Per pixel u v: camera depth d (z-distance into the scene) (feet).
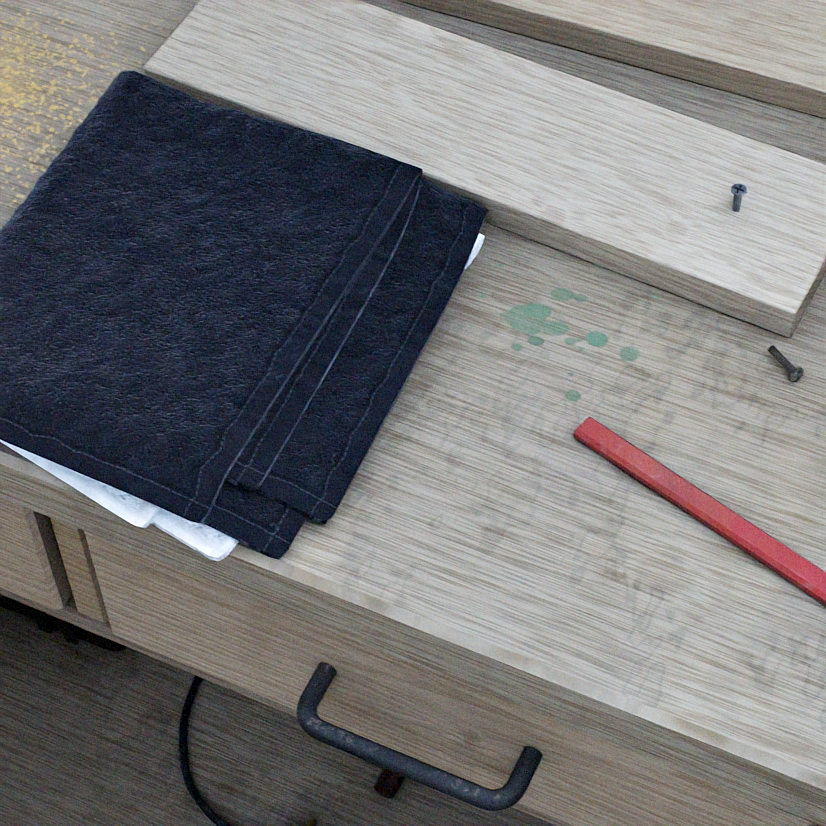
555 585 2.916
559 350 3.168
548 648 2.856
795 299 3.132
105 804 5.210
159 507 2.983
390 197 3.216
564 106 3.388
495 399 3.115
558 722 3.100
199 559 3.033
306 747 5.292
